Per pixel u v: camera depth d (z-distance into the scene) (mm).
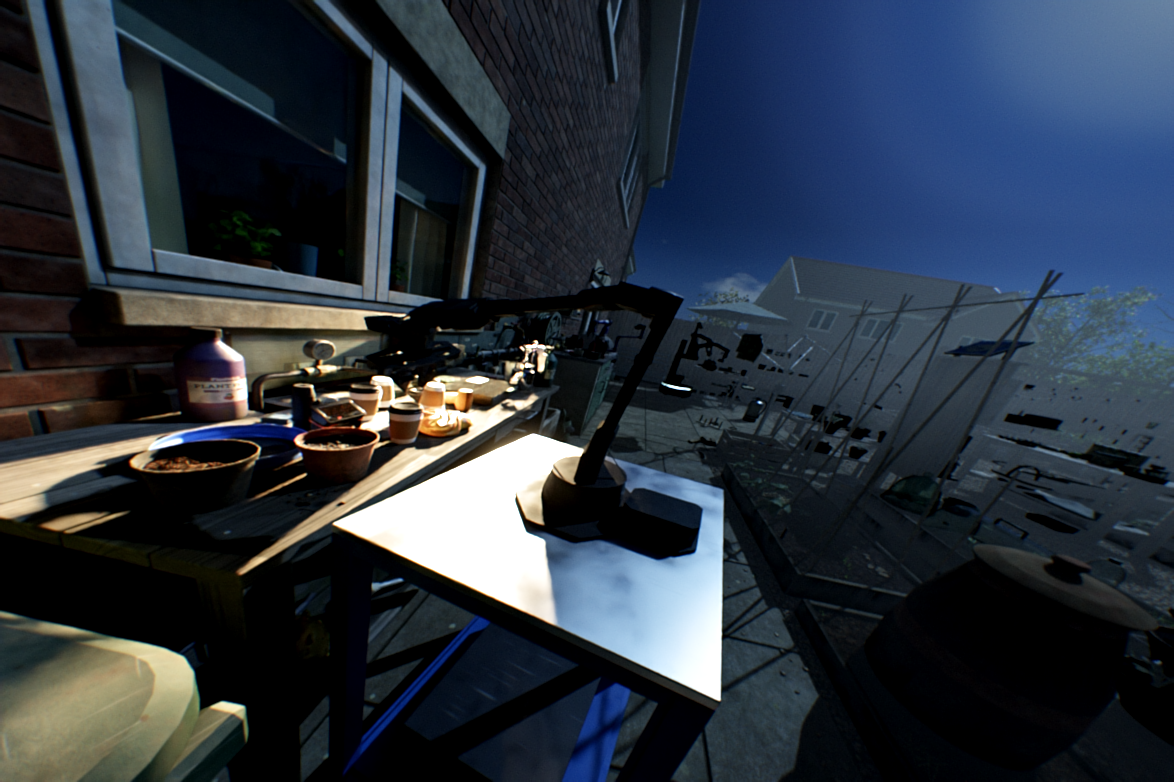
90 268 572
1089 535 2495
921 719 922
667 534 486
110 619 701
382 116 972
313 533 425
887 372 6844
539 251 2318
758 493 2195
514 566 402
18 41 426
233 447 472
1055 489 3153
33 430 534
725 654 1112
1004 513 2961
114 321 560
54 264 503
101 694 164
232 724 190
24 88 440
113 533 371
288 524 429
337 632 479
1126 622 736
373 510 459
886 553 1684
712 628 362
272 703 489
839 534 1833
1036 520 2853
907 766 810
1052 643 785
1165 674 1028
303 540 413
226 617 403
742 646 1154
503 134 1477
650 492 559
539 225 2173
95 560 651
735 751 847
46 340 518
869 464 2699
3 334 484
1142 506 2950
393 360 557
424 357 572
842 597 1409
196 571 352
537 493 563
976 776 831
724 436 3179
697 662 320
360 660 521
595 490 495
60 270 510
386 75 945
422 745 619
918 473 2259
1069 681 767
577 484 495
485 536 446
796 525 1850
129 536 370
